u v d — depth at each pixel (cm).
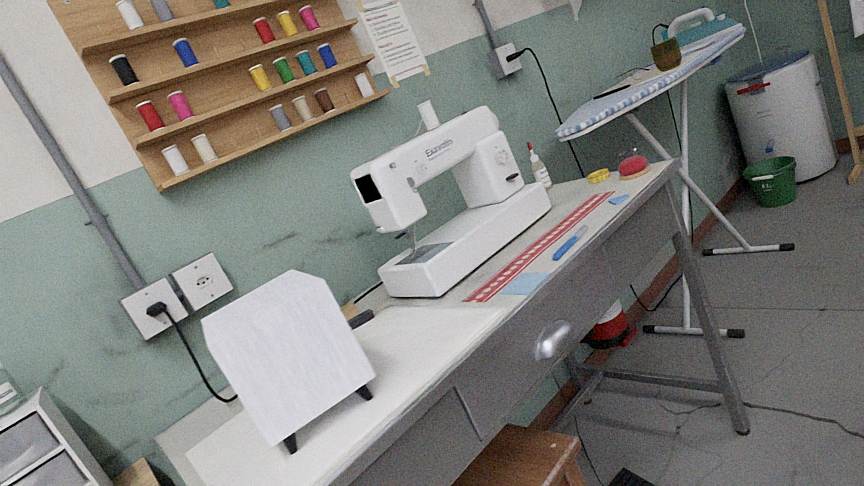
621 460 136.6
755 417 129.7
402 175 93.7
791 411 126.4
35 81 87.5
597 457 141.4
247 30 110.0
